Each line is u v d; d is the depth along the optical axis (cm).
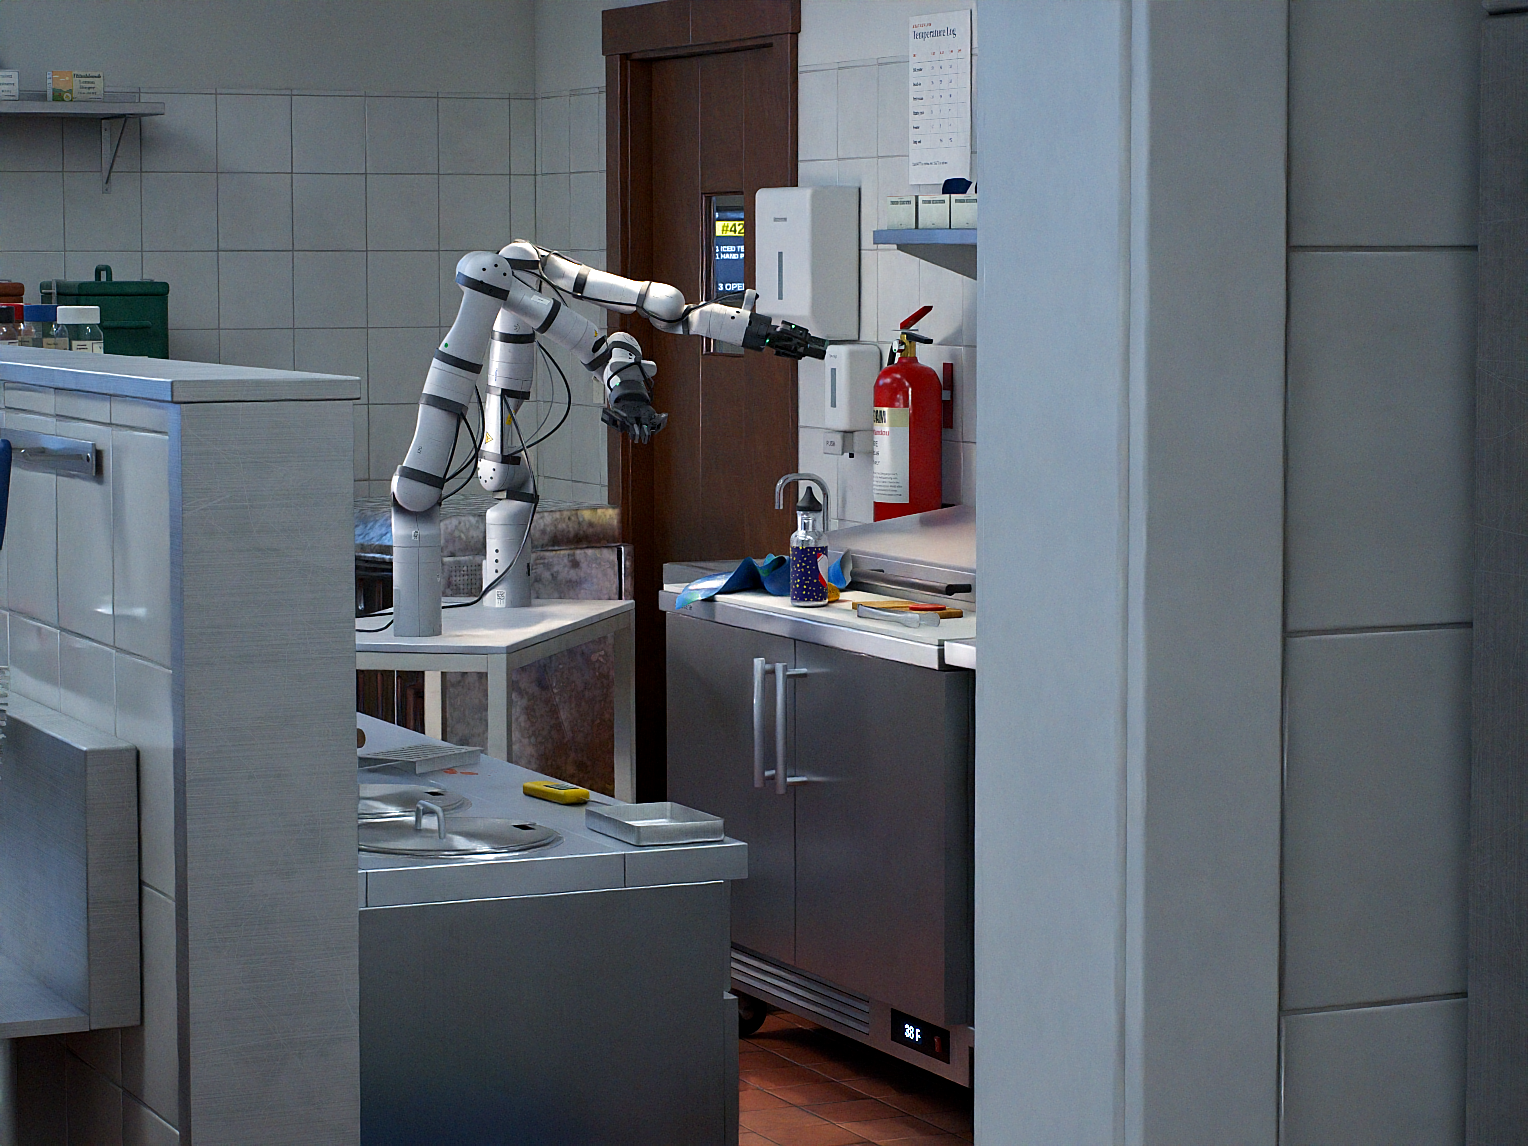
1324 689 203.0
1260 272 197.3
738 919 738.0
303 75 1000.0
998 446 208.5
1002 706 209.1
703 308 778.3
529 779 481.5
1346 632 203.6
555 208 1016.8
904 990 673.7
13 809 363.9
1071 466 201.2
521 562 786.8
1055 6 200.9
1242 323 197.1
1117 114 195.5
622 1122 425.5
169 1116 336.3
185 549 325.4
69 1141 369.2
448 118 1017.6
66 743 344.5
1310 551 202.0
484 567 789.9
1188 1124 199.3
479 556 879.2
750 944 733.3
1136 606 196.5
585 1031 422.8
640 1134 426.5
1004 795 209.3
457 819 441.2
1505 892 199.6
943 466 818.1
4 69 967.0
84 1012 342.0
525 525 787.0
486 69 1021.1
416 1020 414.3
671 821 444.6
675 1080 427.8
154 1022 339.7
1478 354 200.0
